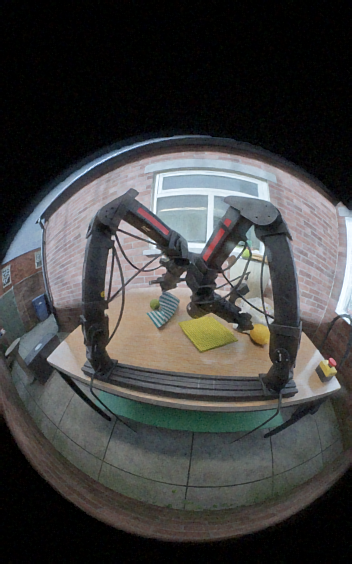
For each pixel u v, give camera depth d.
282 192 0.368
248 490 0.336
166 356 0.399
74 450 0.412
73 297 1.277
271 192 0.420
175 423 0.625
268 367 0.364
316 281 0.863
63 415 0.617
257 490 0.315
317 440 0.468
